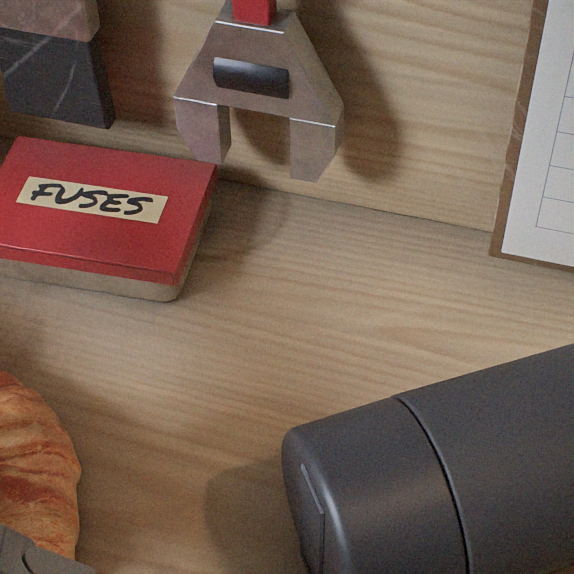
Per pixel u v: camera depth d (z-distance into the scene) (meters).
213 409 0.514
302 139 0.523
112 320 0.548
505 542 0.405
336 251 0.574
